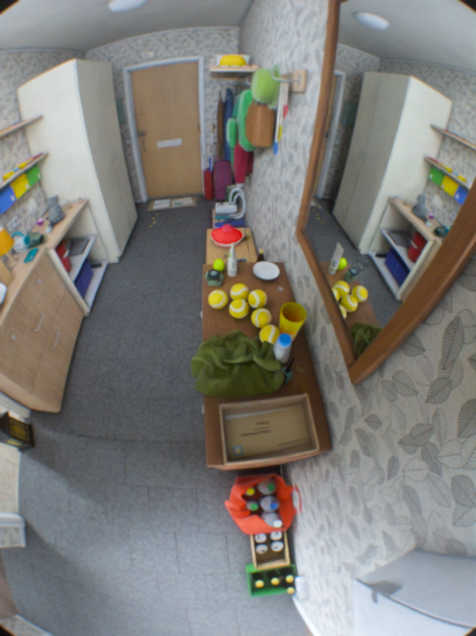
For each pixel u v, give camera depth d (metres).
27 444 1.124
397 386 0.350
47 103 0.858
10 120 0.737
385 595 0.106
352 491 0.458
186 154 2.764
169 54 1.472
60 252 1.474
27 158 1.126
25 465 1.058
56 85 0.766
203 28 1.214
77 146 1.270
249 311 0.889
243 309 0.822
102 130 1.442
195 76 1.844
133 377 1.591
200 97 2.032
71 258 1.762
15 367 0.938
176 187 3.168
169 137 2.515
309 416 0.629
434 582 0.081
